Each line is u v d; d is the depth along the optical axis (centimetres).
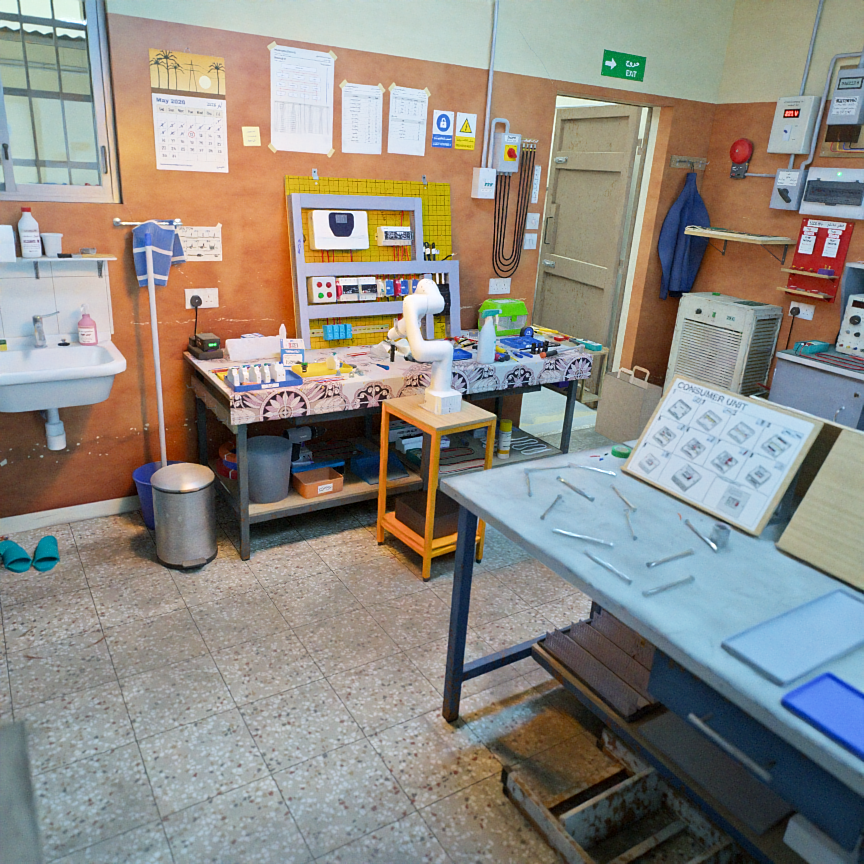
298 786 198.5
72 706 221.5
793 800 123.1
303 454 354.6
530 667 252.0
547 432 479.6
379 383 307.3
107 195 297.5
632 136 466.1
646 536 174.0
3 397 261.5
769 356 443.0
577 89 396.8
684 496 193.7
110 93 286.2
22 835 87.3
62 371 265.7
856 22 380.7
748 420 188.3
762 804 176.6
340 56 323.6
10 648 244.9
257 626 264.5
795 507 195.0
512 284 417.6
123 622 261.9
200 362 314.0
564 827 181.4
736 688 124.0
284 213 333.7
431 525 290.1
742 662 130.5
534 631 271.8
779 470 177.8
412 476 346.4
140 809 188.6
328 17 315.4
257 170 320.9
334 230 335.0
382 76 336.8
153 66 286.3
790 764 122.7
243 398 277.0
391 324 366.5
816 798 119.4
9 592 274.9
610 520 180.9
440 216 372.6
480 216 390.7
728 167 454.9
